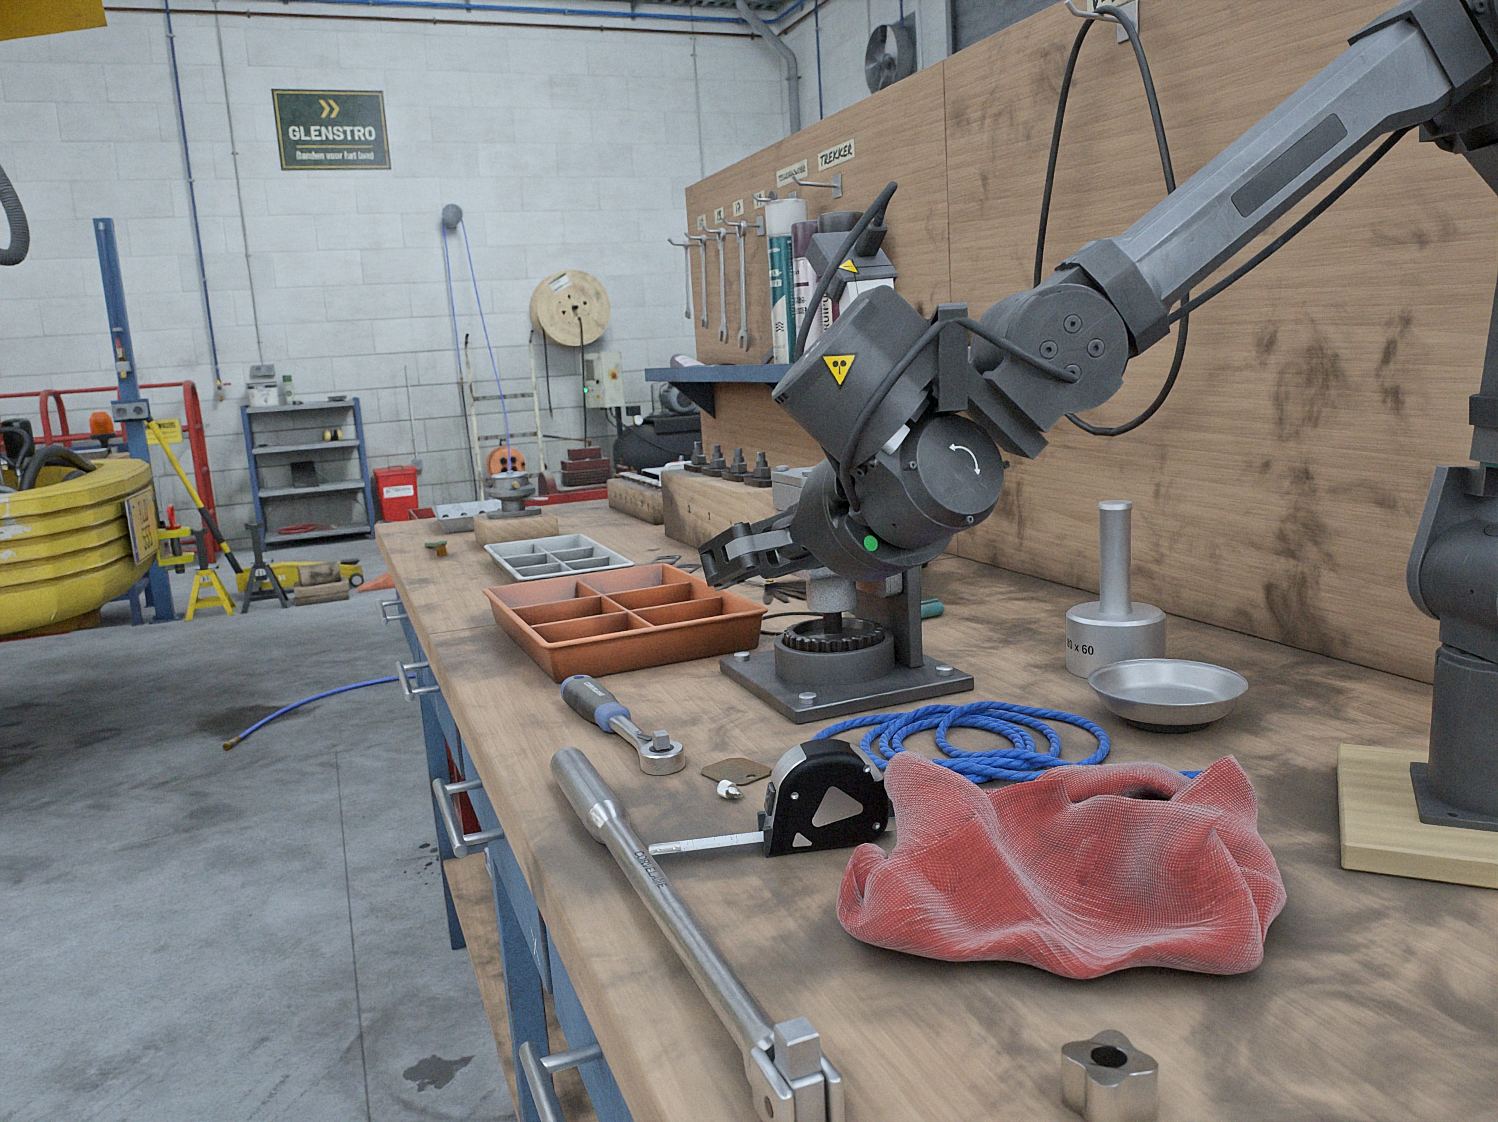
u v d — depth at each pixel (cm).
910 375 50.3
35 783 331.9
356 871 260.5
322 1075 184.2
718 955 48.2
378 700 397.3
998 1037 44.5
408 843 274.5
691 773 75.0
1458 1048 41.7
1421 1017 43.8
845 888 51.7
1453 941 48.9
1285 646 95.4
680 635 101.4
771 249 165.1
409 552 174.9
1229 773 57.2
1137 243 50.3
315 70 758.9
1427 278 79.1
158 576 551.3
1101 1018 45.3
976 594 122.2
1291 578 94.1
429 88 788.7
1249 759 71.2
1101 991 47.2
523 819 69.0
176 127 732.1
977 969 49.5
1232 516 99.4
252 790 316.4
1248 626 99.3
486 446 843.0
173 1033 198.4
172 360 752.4
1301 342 90.1
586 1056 62.7
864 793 61.7
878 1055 43.9
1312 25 85.1
